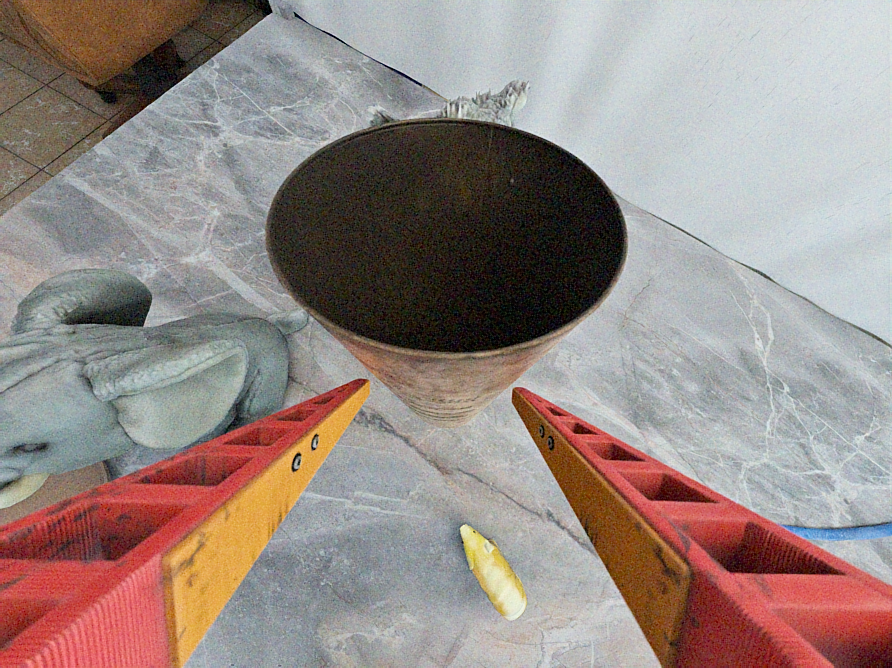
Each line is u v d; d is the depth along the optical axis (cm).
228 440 5.3
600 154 49.2
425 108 53.0
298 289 5.9
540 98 46.0
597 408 42.1
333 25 53.3
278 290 40.8
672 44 34.4
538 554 36.2
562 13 36.5
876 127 32.0
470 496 36.9
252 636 30.8
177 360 19.4
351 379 38.9
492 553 30.1
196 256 40.6
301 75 51.4
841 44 28.6
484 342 16.8
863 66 29.1
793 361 48.5
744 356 47.5
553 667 33.3
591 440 6.5
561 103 45.7
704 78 35.3
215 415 25.4
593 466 5.3
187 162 44.2
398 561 34.2
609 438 6.6
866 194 36.8
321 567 33.1
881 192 36.1
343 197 8.6
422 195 10.3
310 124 48.9
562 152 7.8
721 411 44.4
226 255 41.2
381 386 39.1
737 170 41.4
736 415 44.6
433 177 9.9
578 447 6.0
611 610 35.6
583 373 43.3
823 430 45.8
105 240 39.7
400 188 9.8
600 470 5.1
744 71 33.1
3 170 111.4
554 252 9.4
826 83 31.1
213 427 25.9
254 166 45.5
